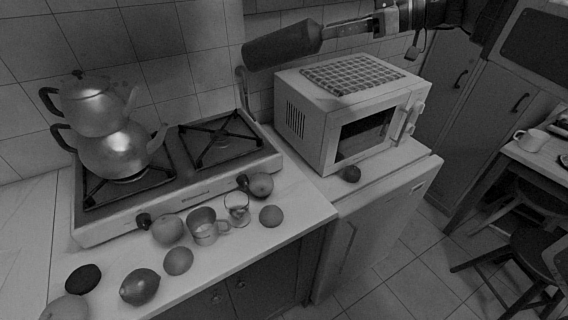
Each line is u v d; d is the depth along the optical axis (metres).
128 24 0.733
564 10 0.290
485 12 0.397
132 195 0.676
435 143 1.703
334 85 0.877
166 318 0.697
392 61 1.451
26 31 0.637
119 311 0.550
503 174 1.819
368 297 1.422
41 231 0.691
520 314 1.368
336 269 1.139
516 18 0.343
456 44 1.399
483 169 1.494
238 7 0.857
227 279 0.728
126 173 0.666
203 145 0.833
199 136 0.868
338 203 0.858
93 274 0.584
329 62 1.044
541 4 0.312
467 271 1.537
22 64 0.669
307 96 0.831
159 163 0.768
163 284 0.592
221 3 0.823
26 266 0.620
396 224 1.213
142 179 0.719
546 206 1.347
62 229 0.696
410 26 0.513
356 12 1.125
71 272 0.610
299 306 1.385
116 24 0.719
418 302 1.406
